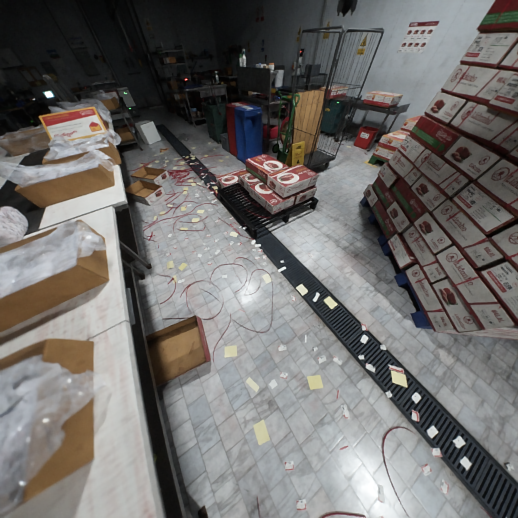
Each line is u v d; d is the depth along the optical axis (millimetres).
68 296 677
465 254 1016
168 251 1927
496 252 869
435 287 1201
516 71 835
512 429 950
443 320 1119
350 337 1313
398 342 1278
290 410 1057
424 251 1311
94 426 448
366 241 1933
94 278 690
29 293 573
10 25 4285
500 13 881
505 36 871
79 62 5436
